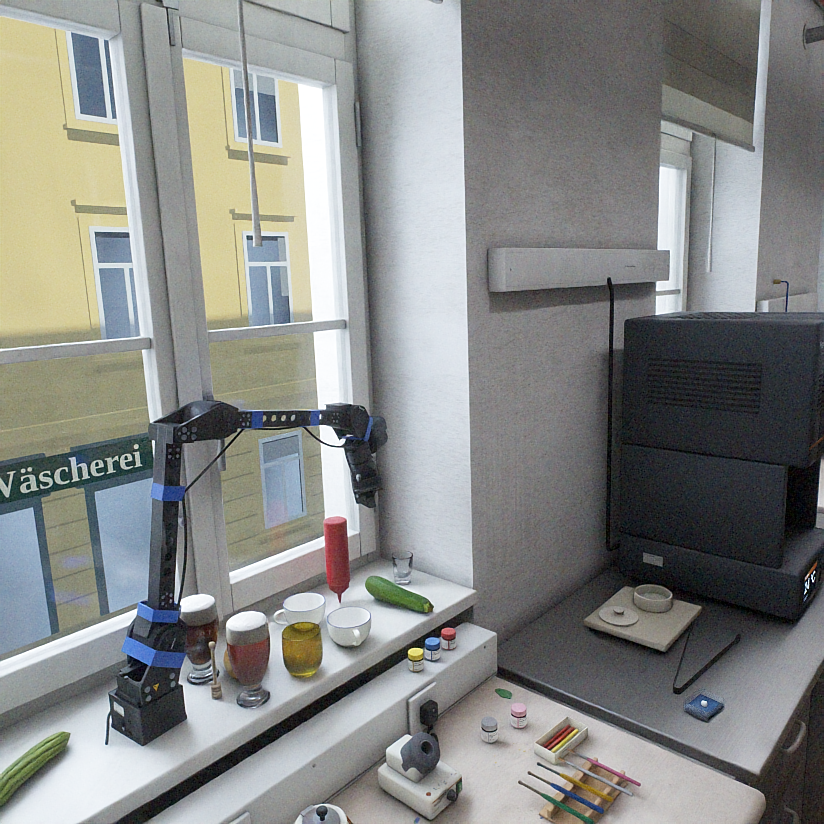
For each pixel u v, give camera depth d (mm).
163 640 1178
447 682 1466
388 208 1689
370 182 1716
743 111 2903
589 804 1170
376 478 1617
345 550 1606
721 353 1823
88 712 1258
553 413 1910
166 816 1076
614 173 2037
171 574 1210
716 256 3232
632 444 2045
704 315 2006
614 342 2143
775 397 1752
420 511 1783
